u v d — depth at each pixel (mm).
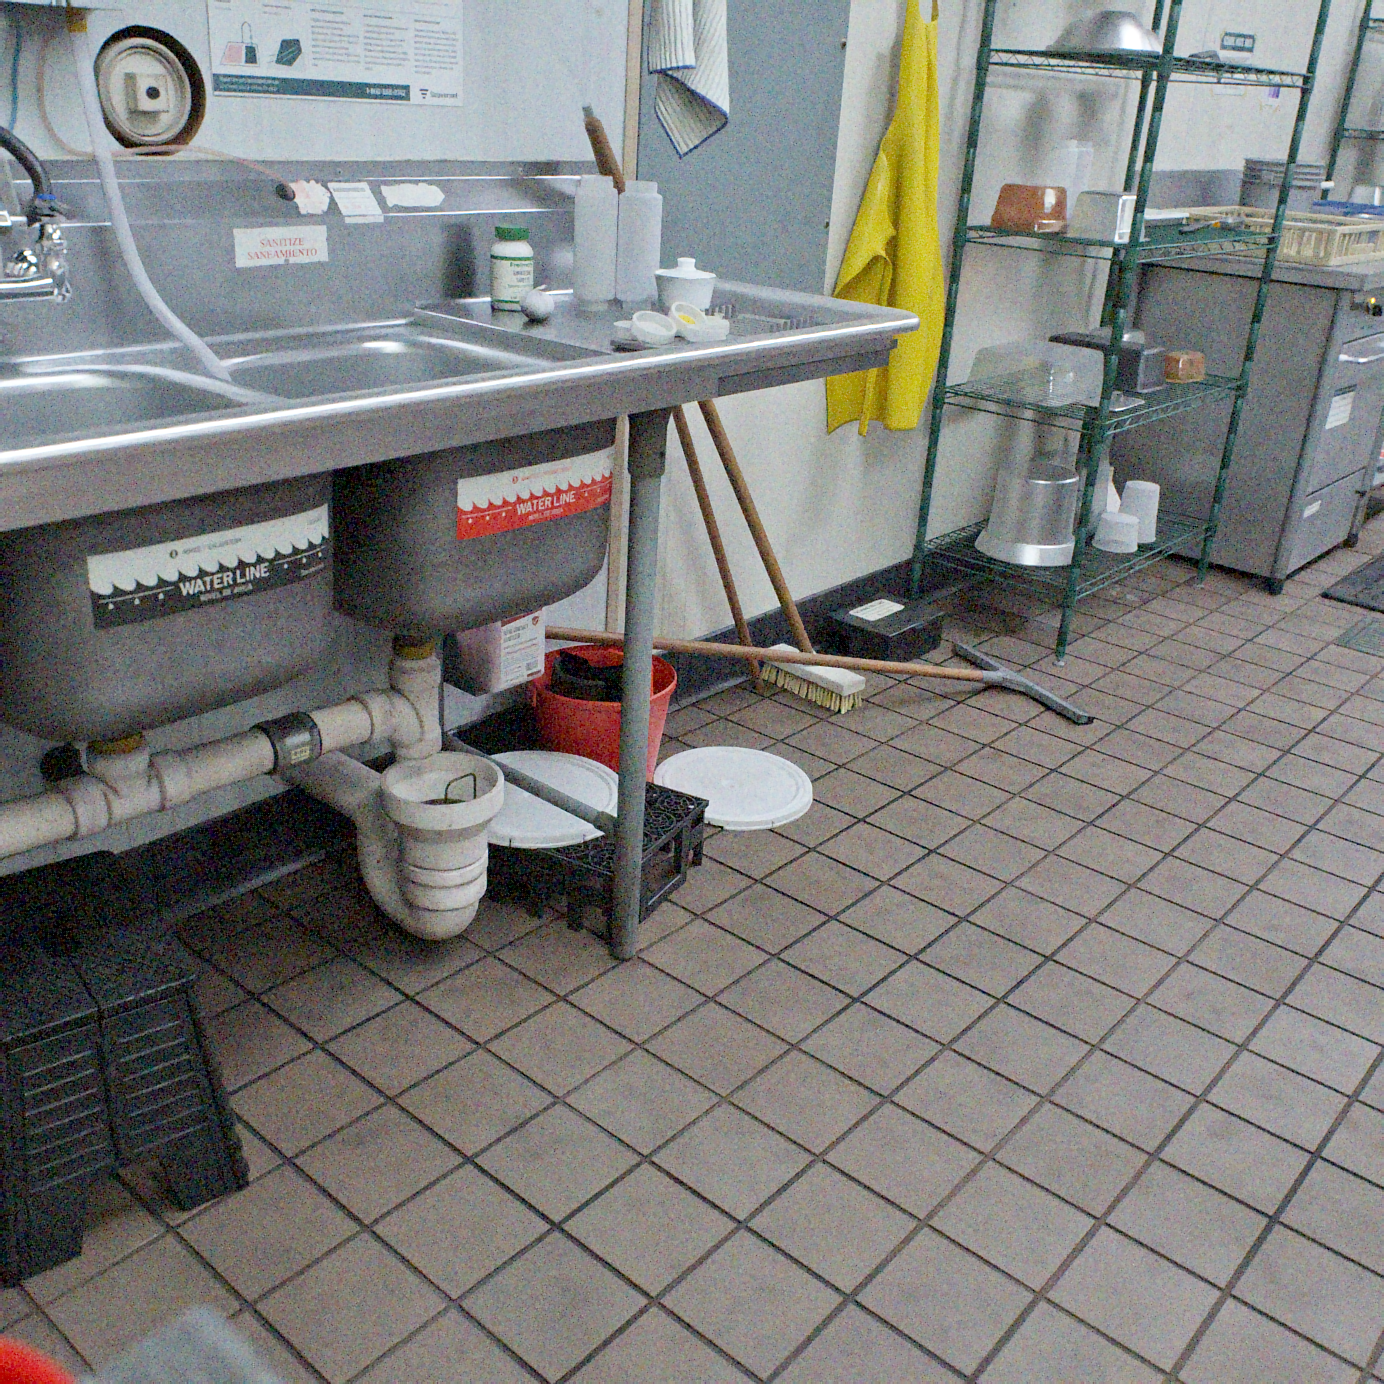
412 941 2148
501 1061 1905
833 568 3356
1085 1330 1539
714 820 2525
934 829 2574
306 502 1436
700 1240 1625
